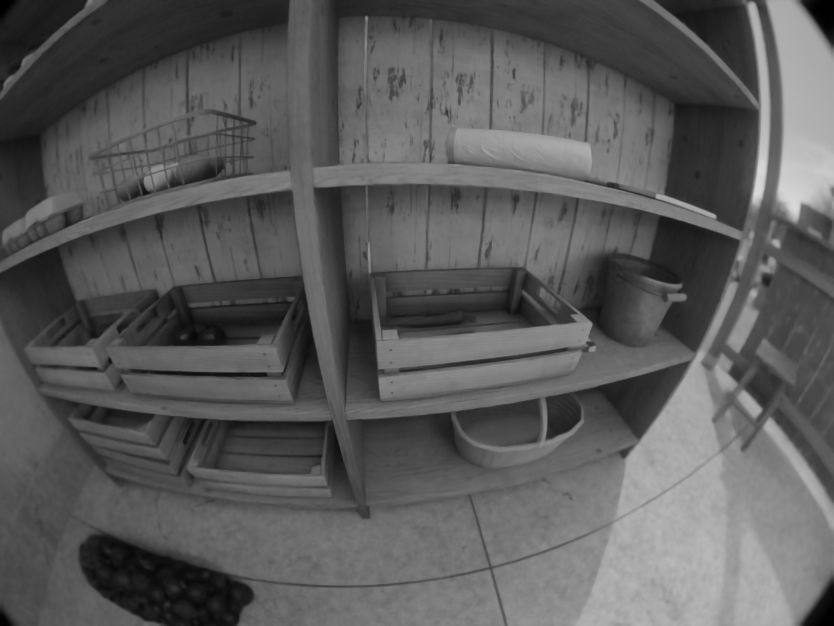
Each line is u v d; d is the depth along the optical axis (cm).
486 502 73.5
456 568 56.3
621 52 32.8
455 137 39.9
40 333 35.7
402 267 64.0
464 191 57.0
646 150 53.5
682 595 30.1
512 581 51.3
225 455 70.1
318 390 48.4
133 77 30.7
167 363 37.5
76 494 46.6
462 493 66.4
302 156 25.6
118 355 35.6
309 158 25.8
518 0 26.5
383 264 63.1
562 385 49.1
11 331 26.3
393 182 28.3
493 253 64.8
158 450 49.8
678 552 42.9
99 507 48.6
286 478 56.7
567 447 76.0
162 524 54.3
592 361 54.8
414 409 45.9
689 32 16.0
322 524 66.7
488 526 66.6
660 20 16.9
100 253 49.0
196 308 60.7
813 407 36.9
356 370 53.4
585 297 74.9
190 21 22.8
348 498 64.5
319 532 64.4
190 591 33.6
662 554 44.9
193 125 41.3
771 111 39.3
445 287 66.1
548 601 44.3
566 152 34.4
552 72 44.0
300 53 19.9
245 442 75.4
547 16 29.3
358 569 55.9
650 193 36.4
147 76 31.9
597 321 69.7
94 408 56.3
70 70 14.5
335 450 77.0
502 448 62.3
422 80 44.3
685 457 72.4
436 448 79.2
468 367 44.7
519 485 77.5
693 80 28.4
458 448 75.4
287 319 44.8
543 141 35.4
